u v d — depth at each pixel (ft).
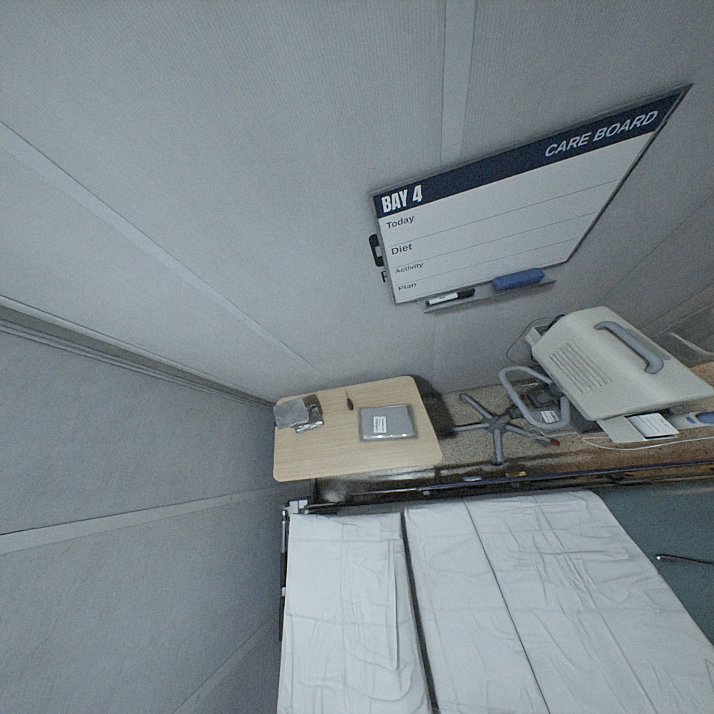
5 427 1.632
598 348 1.561
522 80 1.026
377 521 2.749
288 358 3.165
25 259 1.500
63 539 1.699
